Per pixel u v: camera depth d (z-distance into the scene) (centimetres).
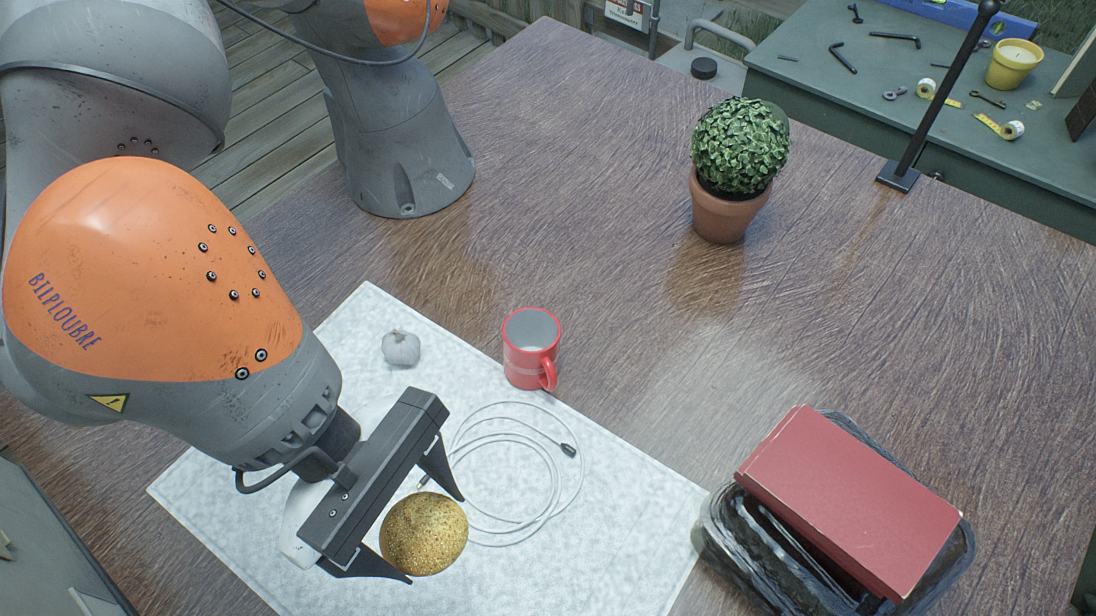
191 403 37.3
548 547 79.9
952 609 75.0
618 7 213.0
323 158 241.0
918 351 95.3
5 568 115.4
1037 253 105.5
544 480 85.0
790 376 93.5
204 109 45.0
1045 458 85.2
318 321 101.5
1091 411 89.0
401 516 53.7
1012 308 99.3
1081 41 355.6
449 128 111.1
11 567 117.6
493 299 103.1
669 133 125.4
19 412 93.5
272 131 250.9
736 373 94.0
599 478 84.9
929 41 147.7
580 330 99.1
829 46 147.6
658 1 202.6
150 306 33.9
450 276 106.1
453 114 130.6
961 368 93.4
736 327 98.7
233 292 37.2
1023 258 104.9
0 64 39.8
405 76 101.7
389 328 99.8
